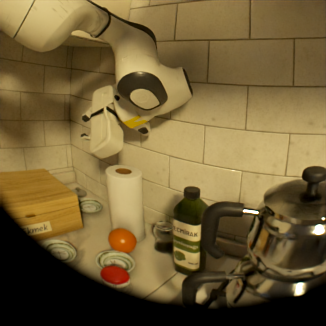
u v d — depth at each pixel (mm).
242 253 429
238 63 561
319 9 501
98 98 583
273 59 528
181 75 511
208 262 405
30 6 265
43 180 485
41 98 699
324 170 216
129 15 736
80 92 792
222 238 473
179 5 659
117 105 508
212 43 597
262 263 167
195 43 617
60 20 308
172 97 500
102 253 349
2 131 521
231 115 545
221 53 583
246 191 491
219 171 530
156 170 603
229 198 504
